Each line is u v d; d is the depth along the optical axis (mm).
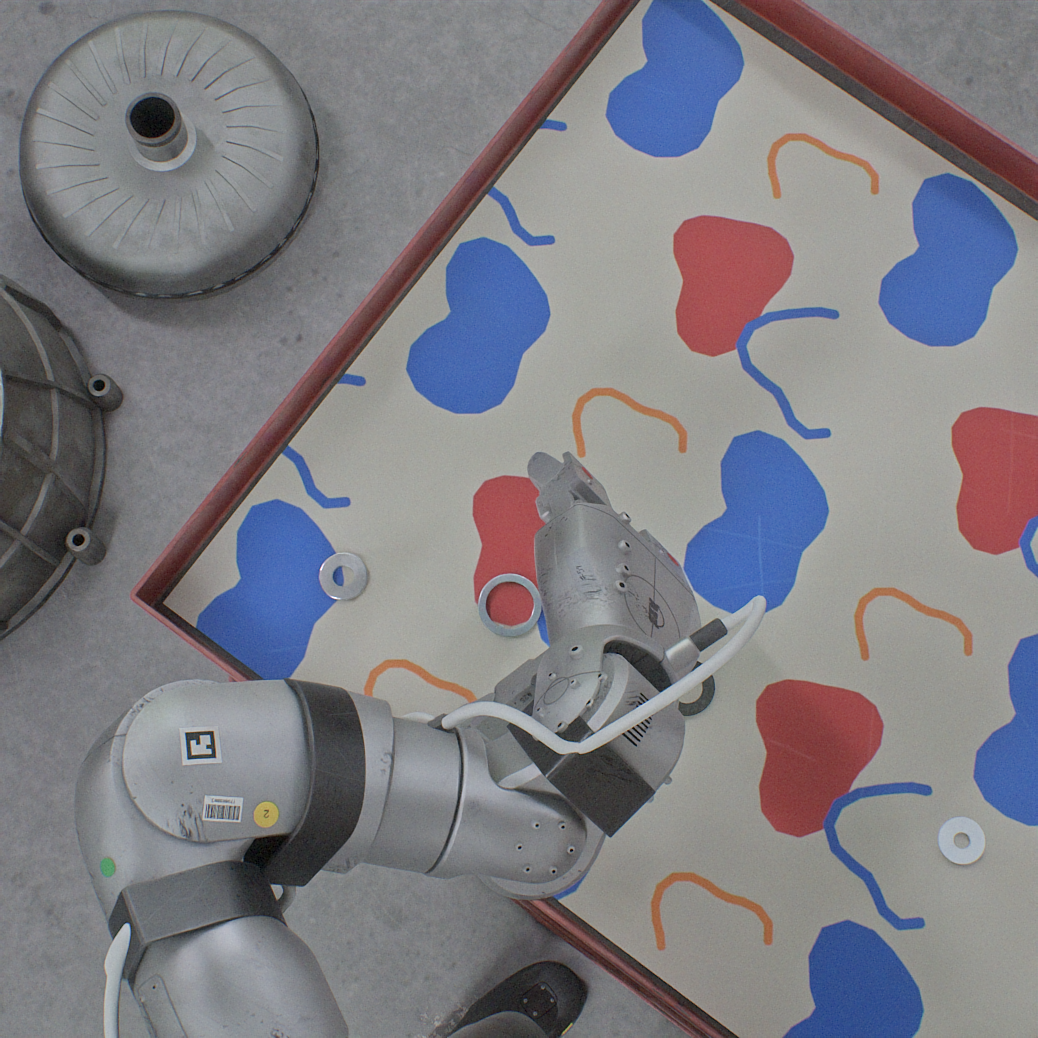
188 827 663
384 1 1940
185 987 643
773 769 949
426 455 983
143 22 1821
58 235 1788
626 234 1011
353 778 685
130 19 1831
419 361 994
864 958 929
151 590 955
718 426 988
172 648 1793
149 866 659
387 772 693
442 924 1739
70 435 1759
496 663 960
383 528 974
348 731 691
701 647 762
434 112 1914
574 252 1008
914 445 987
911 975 928
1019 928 933
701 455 984
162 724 671
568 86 1031
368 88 1919
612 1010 1724
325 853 691
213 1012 639
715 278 1006
